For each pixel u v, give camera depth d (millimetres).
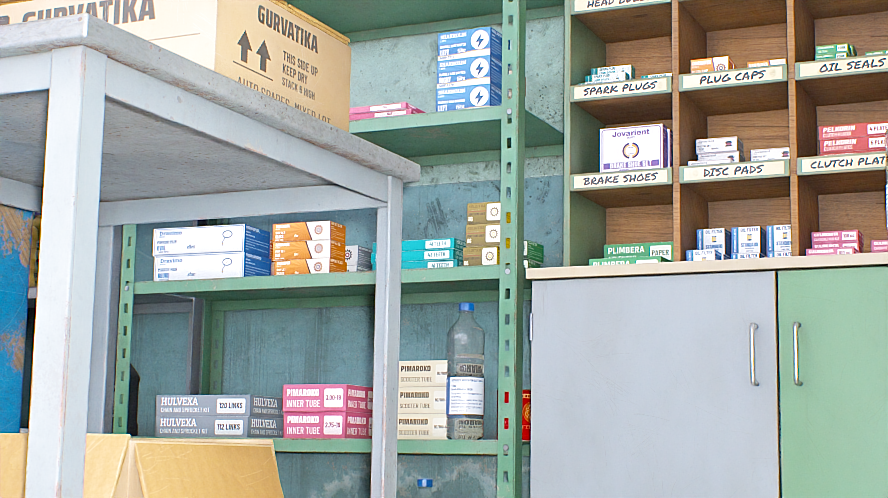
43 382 1026
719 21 2878
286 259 2964
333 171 1413
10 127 1330
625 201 2904
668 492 2434
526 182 3090
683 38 2770
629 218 2964
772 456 2367
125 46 1080
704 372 2437
